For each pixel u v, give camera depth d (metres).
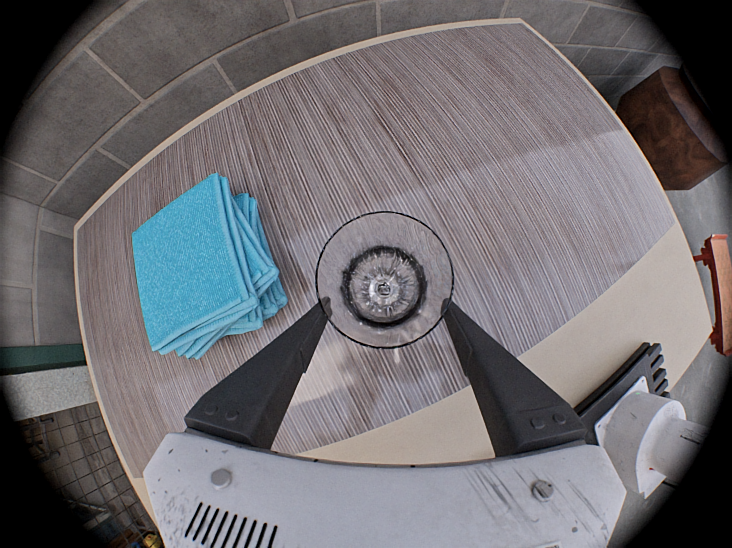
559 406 0.063
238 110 0.421
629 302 0.304
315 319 0.141
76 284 0.402
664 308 0.291
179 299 0.267
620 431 0.204
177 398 0.339
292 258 0.360
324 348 0.337
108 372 0.357
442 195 0.358
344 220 0.363
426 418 0.311
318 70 0.422
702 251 0.763
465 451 0.297
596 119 0.363
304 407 0.325
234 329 0.311
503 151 0.363
